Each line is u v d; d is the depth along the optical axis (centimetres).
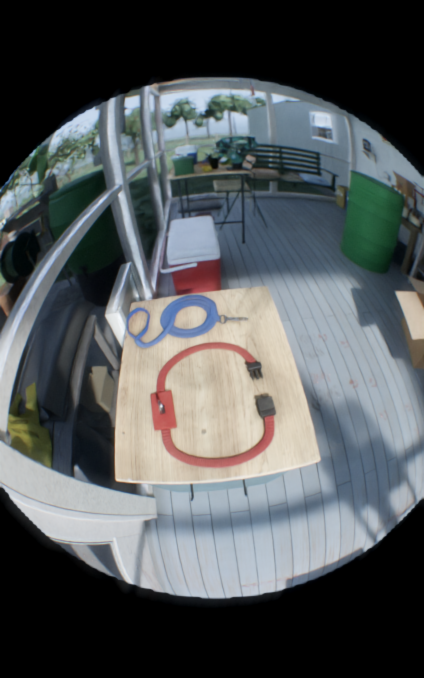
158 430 48.0
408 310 110.9
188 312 69.2
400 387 109.6
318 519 73.0
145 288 143.1
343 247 196.6
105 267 151.2
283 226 232.6
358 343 133.1
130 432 47.7
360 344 132.6
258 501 84.5
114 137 66.8
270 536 71.3
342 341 135.2
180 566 60.5
